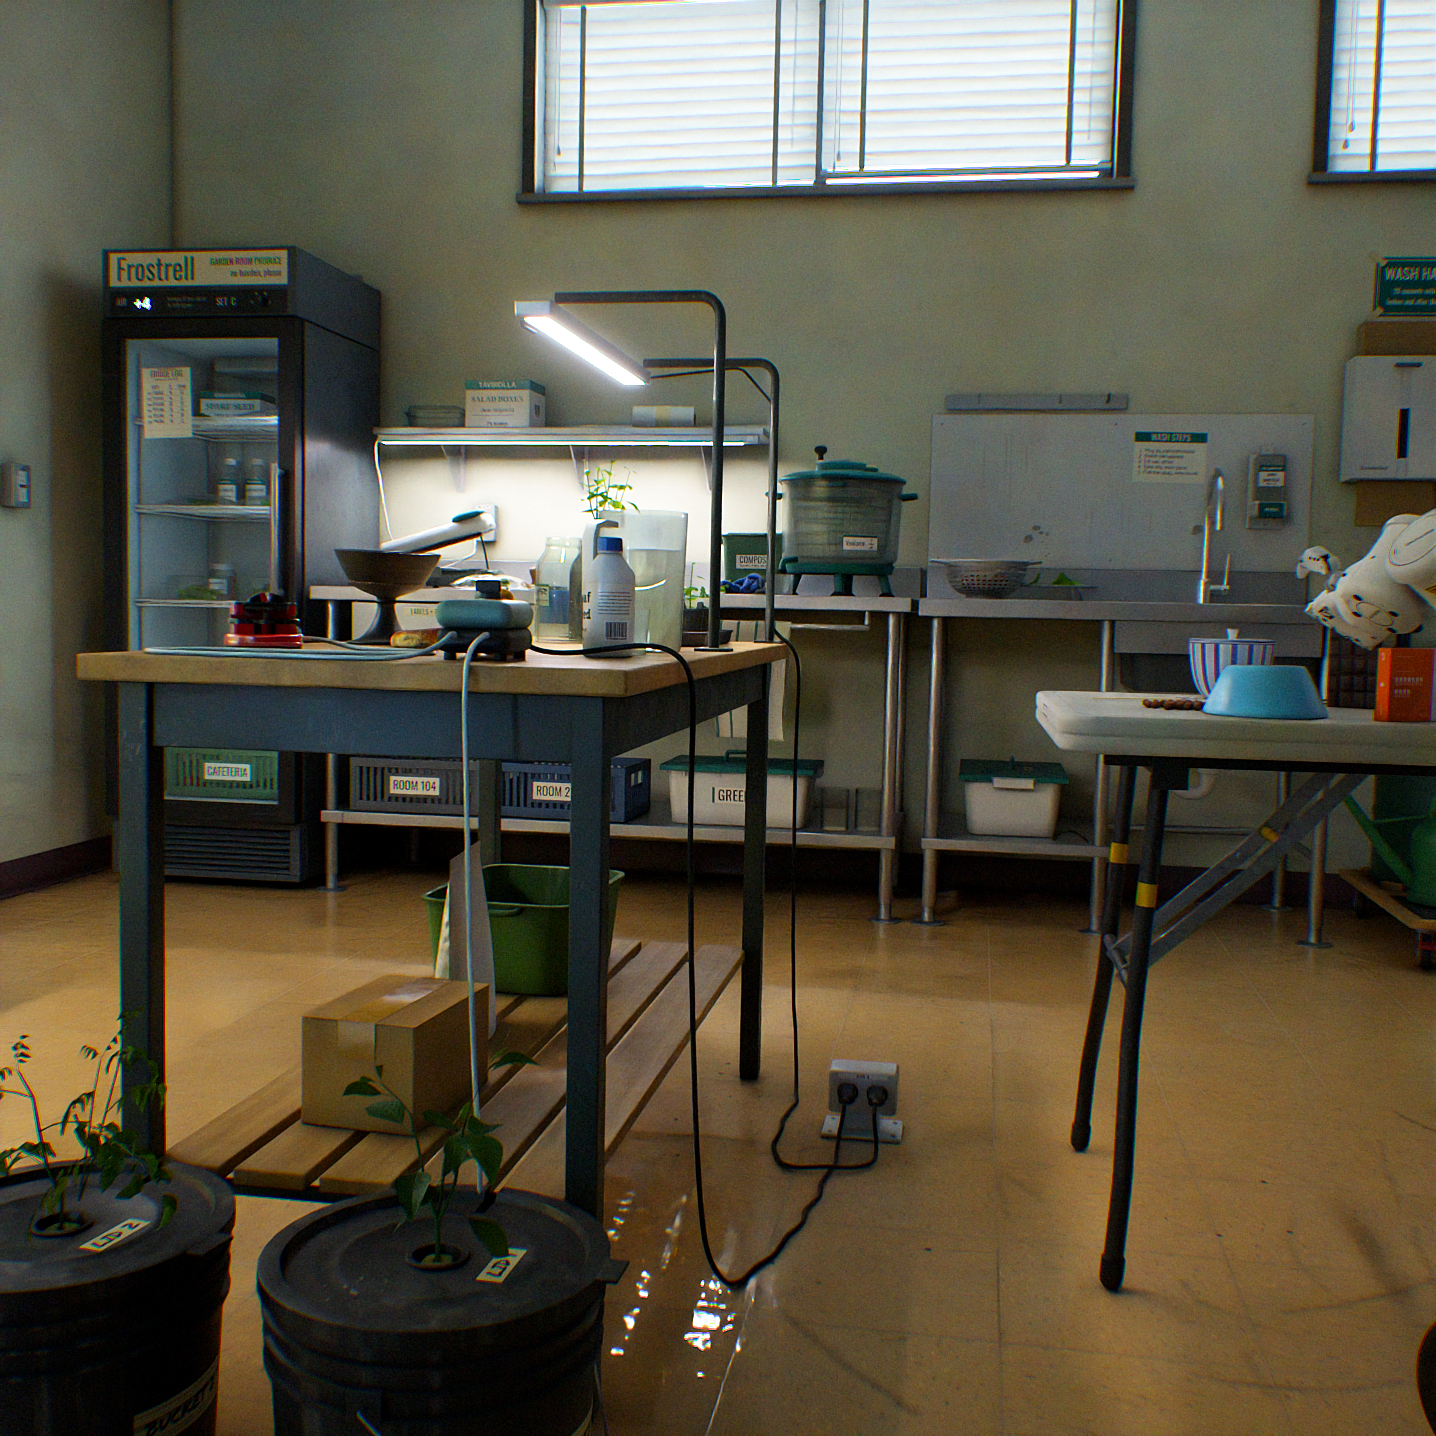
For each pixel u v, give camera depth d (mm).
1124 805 2317
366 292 4796
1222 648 2035
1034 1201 2236
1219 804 4614
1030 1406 1657
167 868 4532
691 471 4822
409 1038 1761
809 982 3517
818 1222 2142
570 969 1570
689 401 4808
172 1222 1450
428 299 4931
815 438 4748
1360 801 4543
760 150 4777
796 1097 2667
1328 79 4409
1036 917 4325
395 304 4952
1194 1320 1868
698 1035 3063
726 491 4807
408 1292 1314
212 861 4511
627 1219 2139
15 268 4251
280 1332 1289
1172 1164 2398
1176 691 4073
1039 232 4590
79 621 4610
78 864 4640
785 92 4750
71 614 4568
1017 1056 2965
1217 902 2081
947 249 4640
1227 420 4530
